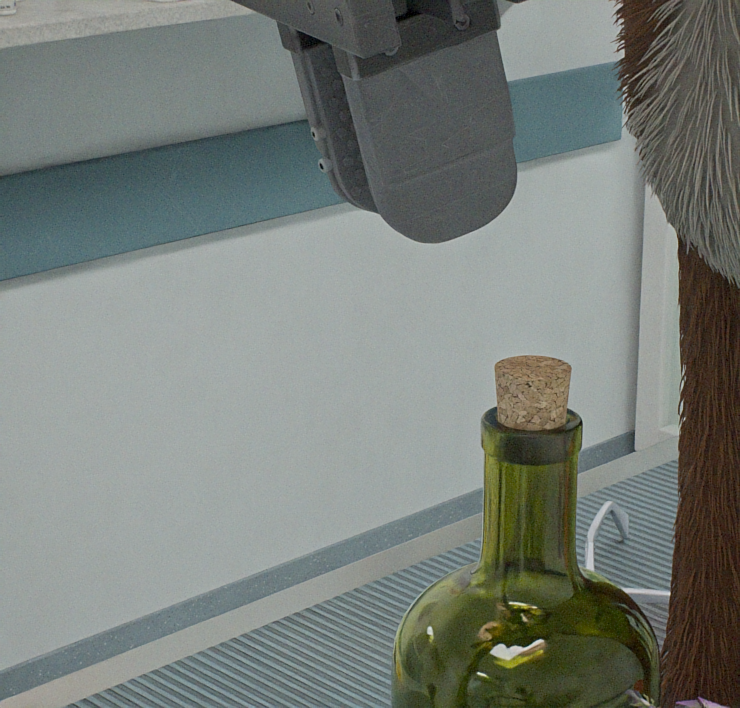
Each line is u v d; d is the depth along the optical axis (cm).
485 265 288.6
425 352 283.8
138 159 237.9
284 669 82.0
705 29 54.3
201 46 243.0
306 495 273.4
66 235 233.0
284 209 256.1
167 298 248.2
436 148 50.0
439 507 292.6
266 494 268.0
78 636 250.5
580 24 291.2
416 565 91.9
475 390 293.3
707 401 66.8
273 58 251.5
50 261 232.2
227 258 253.6
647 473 102.7
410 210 50.4
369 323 274.4
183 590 261.3
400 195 50.2
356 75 48.4
